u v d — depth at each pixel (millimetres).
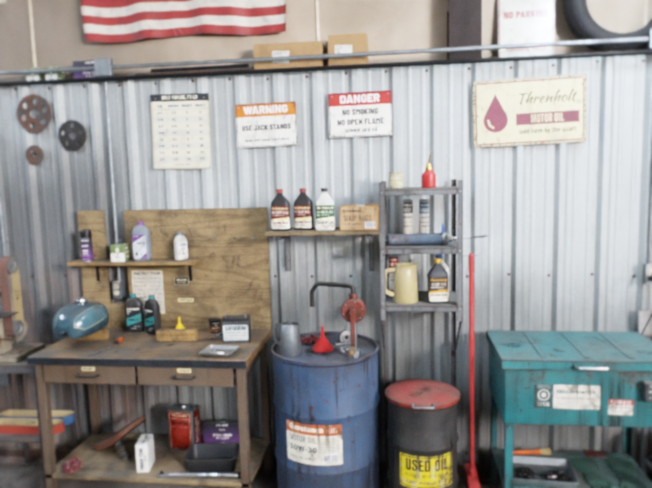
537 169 3253
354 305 2924
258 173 3459
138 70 3627
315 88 3327
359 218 3129
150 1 3510
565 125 3173
